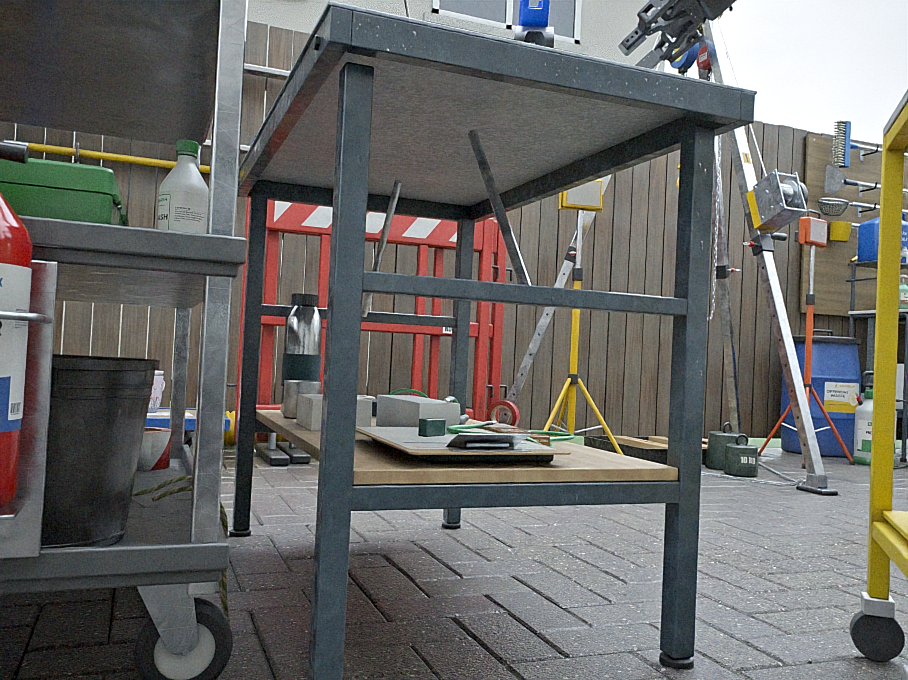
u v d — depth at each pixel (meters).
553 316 3.931
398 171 1.658
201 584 0.880
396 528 1.902
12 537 0.797
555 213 3.923
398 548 1.697
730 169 4.316
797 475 3.248
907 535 0.998
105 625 1.154
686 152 1.128
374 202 1.904
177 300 1.418
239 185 1.717
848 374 4.055
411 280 0.960
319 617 0.915
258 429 1.753
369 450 1.132
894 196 1.181
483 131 1.337
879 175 4.678
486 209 1.894
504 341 3.817
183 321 1.688
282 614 1.237
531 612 1.308
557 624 1.254
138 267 0.853
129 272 0.894
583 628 1.248
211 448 0.884
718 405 4.279
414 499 0.960
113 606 1.253
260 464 2.819
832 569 1.707
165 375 3.258
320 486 0.933
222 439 0.889
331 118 1.306
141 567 0.846
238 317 3.363
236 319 3.360
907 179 4.760
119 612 1.216
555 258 3.922
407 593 1.378
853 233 4.602
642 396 4.103
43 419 0.807
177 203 1.101
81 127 1.608
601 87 1.006
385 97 1.185
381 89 1.151
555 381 3.916
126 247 0.842
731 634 1.254
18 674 0.984
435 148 1.461
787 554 1.818
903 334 4.780
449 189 1.811
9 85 1.363
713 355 4.268
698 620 1.319
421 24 0.919
